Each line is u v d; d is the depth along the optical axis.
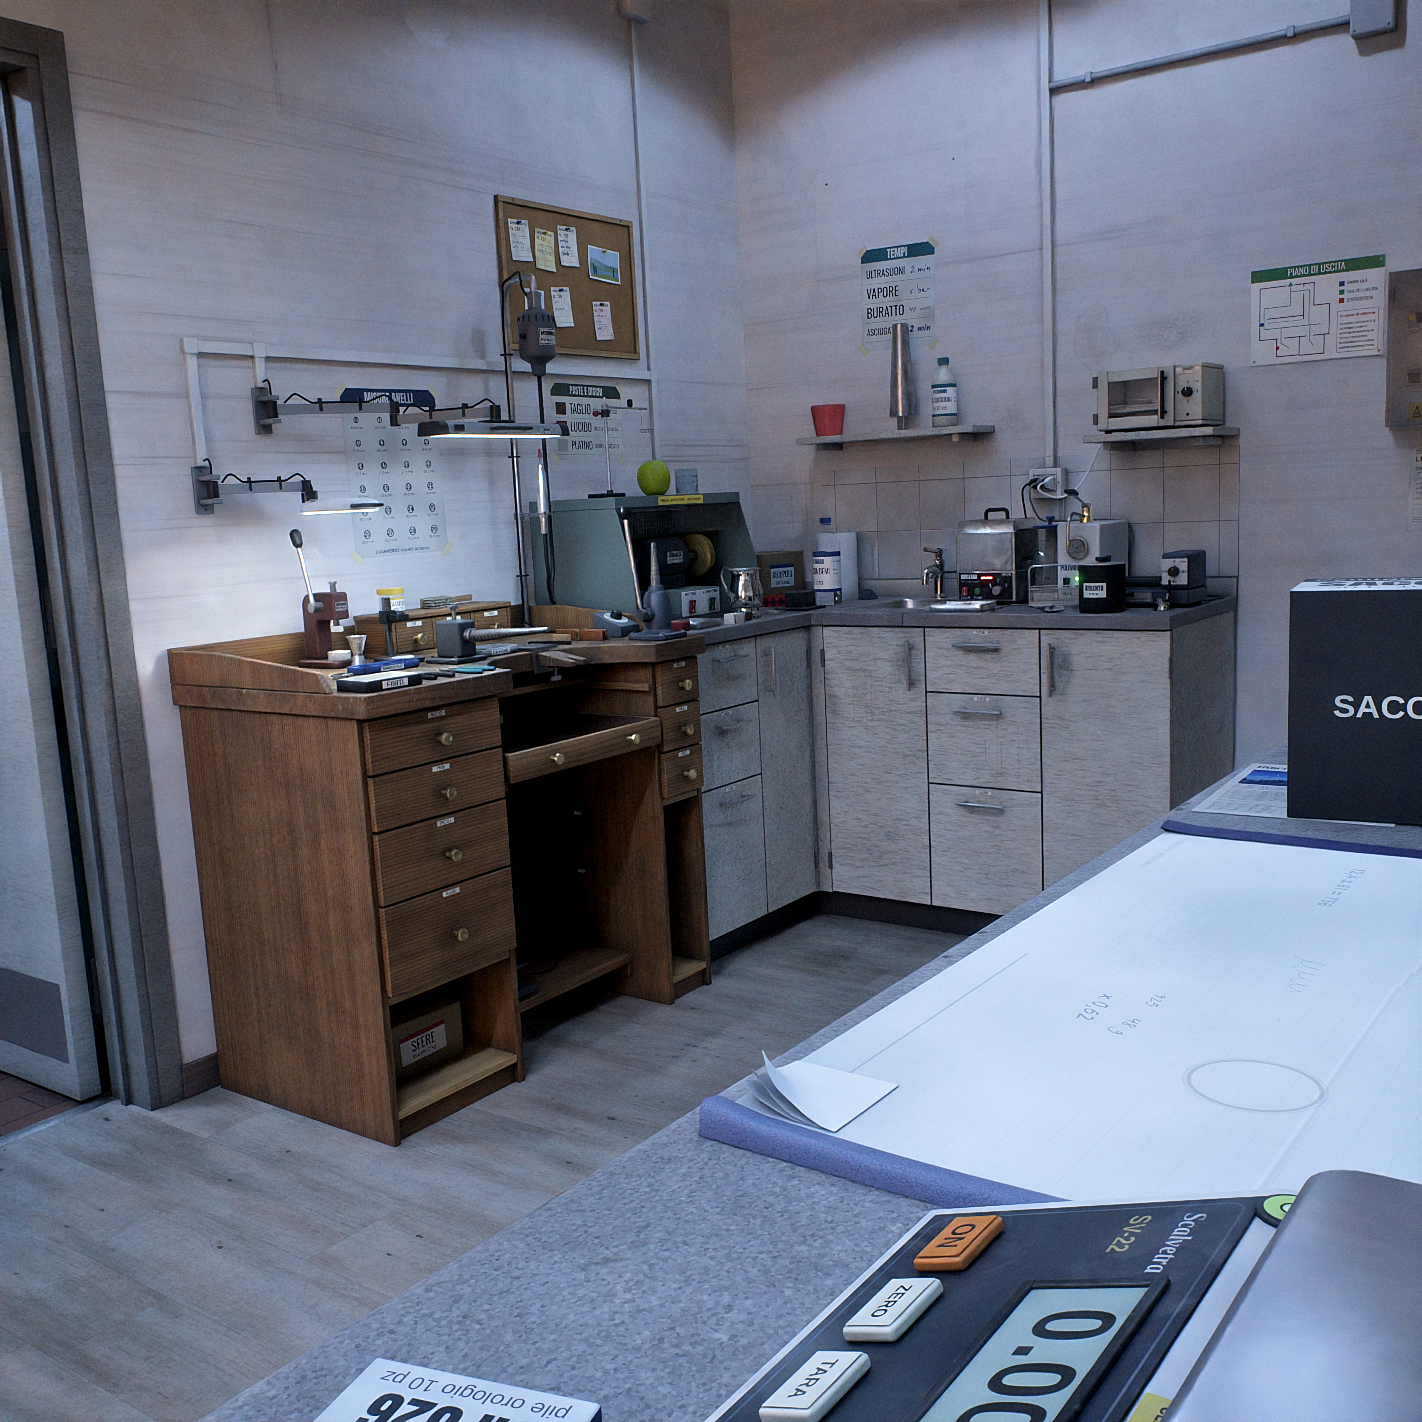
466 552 3.636
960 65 4.008
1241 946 0.663
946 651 3.712
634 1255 0.430
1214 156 3.645
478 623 3.457
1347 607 0.888
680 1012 3.409
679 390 4.320
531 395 3.799
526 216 3.734
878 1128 0.493
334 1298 2.236
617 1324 0.394
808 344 4.441
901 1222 0.441
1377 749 0.893
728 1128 0.499
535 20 3.737
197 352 2.959
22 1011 3.125
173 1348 2.122
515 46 3.683
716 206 4.423
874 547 4.406
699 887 3.549
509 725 3.615
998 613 3.613
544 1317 0.399
